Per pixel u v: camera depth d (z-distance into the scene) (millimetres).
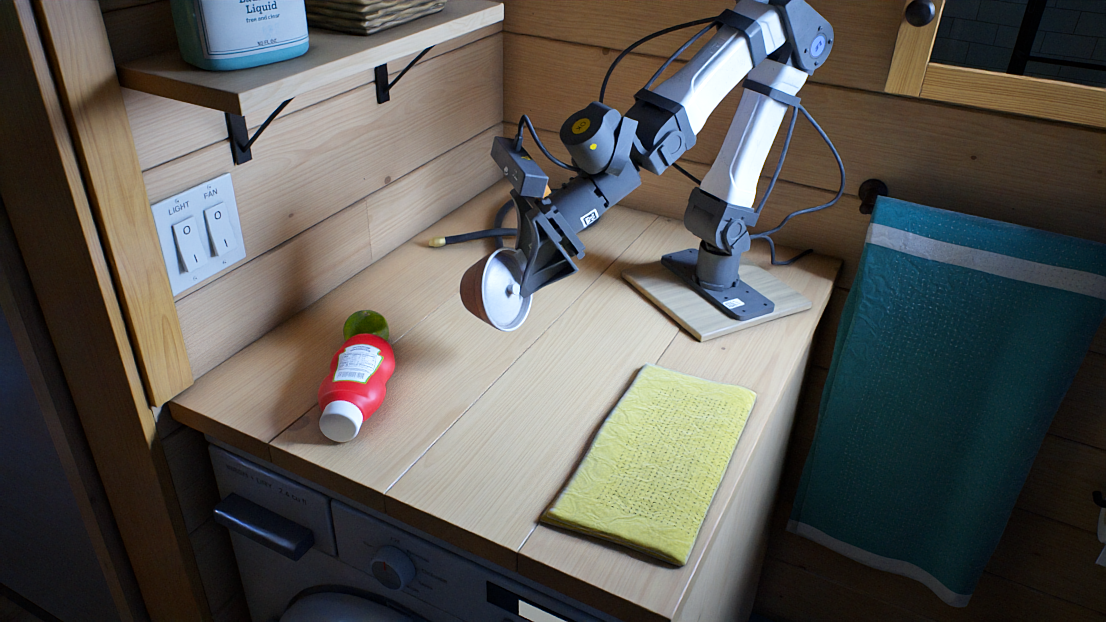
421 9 1020
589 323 1177
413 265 1304
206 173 968
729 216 1144
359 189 1229
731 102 1336
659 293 1231
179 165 931
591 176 1004
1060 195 1176
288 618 1100
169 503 1052
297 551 1010
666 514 854
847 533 1503
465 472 912
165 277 938
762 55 1046
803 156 1322
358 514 964
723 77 1029
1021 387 1224
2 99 800
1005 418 1258
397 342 1121
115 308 902
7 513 1437
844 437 1416
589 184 1002
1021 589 1503
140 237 894
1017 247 1149
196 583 1137
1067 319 1152
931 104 1200
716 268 1208
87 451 1091
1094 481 1346
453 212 1472
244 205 1034
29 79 765
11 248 927
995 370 1244
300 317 1166
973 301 1207
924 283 1230
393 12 978
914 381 1307
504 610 912
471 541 845
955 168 1224
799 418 1555
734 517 1075
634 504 865
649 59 1366
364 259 1287
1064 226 1192
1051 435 1346
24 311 961
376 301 1209
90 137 811
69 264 885
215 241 989
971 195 1231
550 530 844
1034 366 1201
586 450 949
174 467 1048
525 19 1438
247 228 1049
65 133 798
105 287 883
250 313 1095
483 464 924
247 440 959
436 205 1429
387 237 1326
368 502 901
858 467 1429
